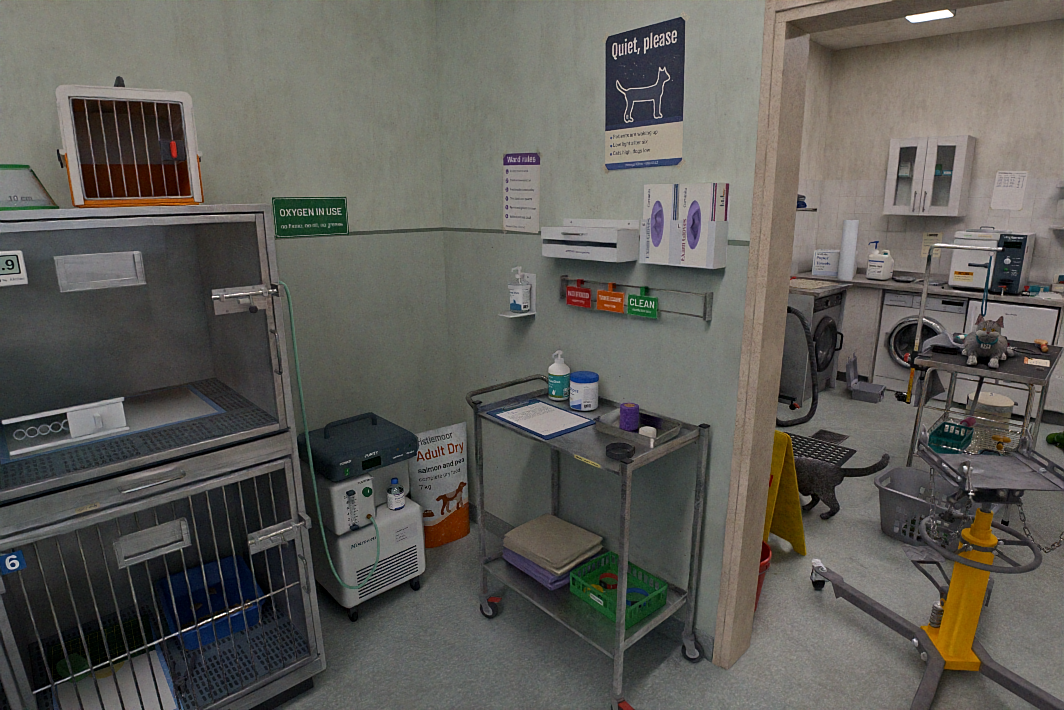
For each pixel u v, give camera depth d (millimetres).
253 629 1946
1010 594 2321
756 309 1693
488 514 2852
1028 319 4076
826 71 5224
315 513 2194
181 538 1482
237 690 1660
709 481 1917
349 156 2353
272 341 1555
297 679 1802
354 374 2541
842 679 1931
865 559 2598
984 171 4601
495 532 2837
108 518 1354
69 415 1267
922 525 1908
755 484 1853
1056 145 4237
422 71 2504
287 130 2169
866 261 5375
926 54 4734
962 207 4630
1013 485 1664
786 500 2590
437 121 2599
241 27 1995
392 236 2549
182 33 1878
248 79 2044
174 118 1686
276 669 1743
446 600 2371
